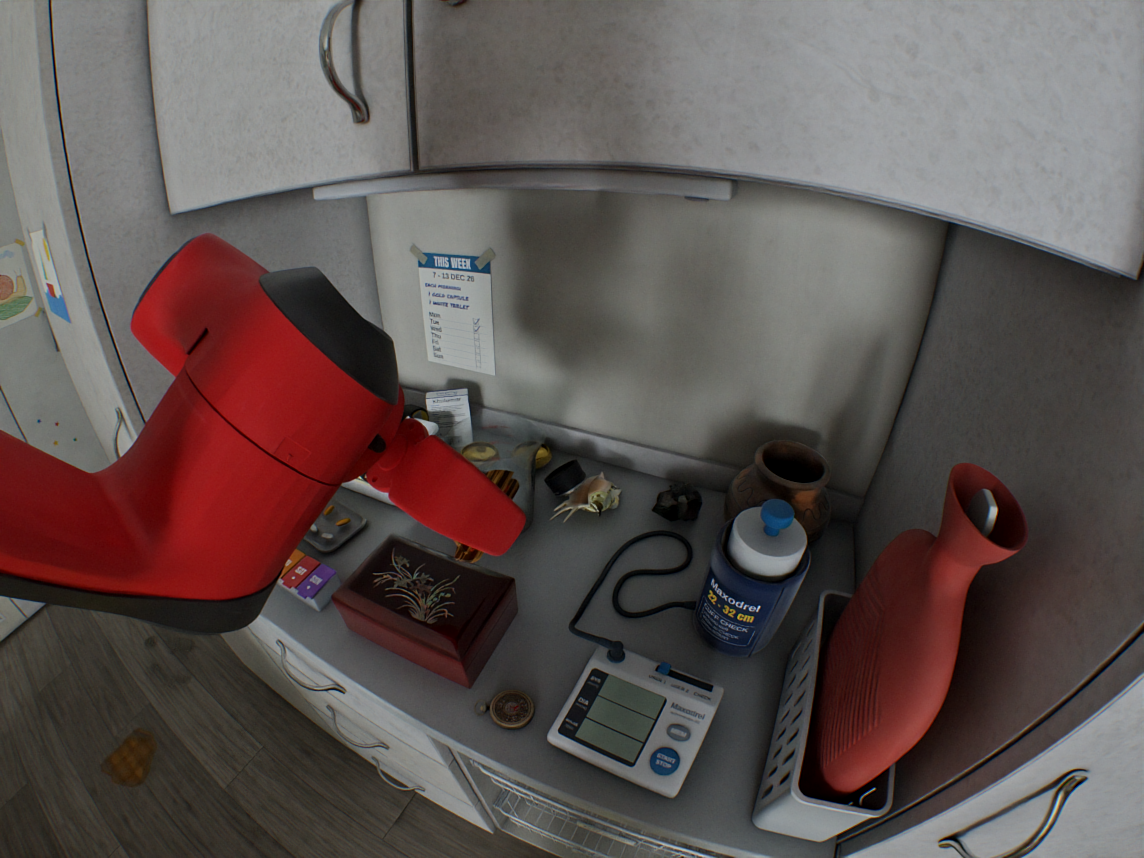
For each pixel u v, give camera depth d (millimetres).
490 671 489
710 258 594
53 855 543
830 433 630
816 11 155
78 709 971
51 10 219
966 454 337
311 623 528
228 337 160
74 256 363
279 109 314
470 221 719
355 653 497
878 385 564
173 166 416
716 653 499
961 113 147
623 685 419
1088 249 140
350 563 621
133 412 485
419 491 309
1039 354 234
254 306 163
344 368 174
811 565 603
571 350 758
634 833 498
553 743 395
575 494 735
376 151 300
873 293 514
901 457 518
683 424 734
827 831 273
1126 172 111
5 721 813
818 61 169
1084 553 154
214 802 867
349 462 201
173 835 745
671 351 685
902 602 263
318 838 852
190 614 154
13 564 79
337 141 308
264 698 1198
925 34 136
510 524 327
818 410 623
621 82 216
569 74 224
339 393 176
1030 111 127
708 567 493
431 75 254
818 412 624
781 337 601
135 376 477
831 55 164
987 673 210
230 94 327
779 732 377
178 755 958
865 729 239
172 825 769
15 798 620
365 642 512
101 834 663
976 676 221
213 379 155
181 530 149
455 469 305
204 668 1247
